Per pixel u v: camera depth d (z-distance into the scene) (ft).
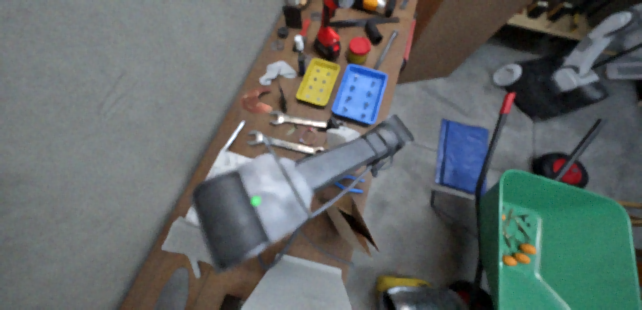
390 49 2.423
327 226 1.765
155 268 1.655
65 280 1.160
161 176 1.596
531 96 4.733
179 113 1.566
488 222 2.804
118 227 1.376
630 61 5.655
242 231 0.411
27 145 0.845
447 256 4.026
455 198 4.401
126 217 1.411
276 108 2.152
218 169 1.929
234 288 1.610
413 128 4.953
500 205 2.512
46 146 0.902
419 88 5.338
